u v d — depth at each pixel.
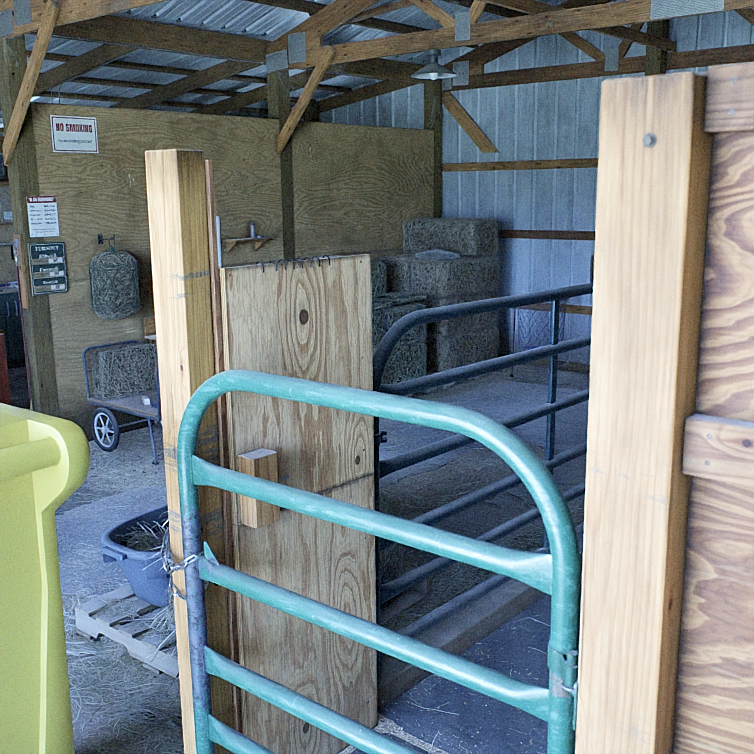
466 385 8.394
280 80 7.657
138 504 5.322
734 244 1.296
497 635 3.710
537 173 8.892
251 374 2.037
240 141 7.406
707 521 1.395
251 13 7.172
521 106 8.883
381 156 8.796
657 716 1.433
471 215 9.488
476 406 7.608
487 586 3.701
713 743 1.454
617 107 1.292
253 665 2.574
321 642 2.797
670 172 1.259
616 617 1.441
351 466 2.799
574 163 8.573
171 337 2.315
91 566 4.445
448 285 8.190
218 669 2.310
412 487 5.567
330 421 2.695
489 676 1.733
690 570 1.428
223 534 2.464
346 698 2.932
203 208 2.263
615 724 1.477
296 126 7.870
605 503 1.418
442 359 8.361
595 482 1.423
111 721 3.138
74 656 3.584
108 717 3.159
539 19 5.979
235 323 2.355
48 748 2.309
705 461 1.339
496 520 4.995
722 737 1.441
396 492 5.477
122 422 6.869
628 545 1.405
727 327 1.323
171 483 2.428
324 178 8.223
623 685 1.454
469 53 9.114
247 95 9.581
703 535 1.403
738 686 1.409
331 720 2.060
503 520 4.994
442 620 3.468
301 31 7.367
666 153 1.258
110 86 8.838
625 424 1.372
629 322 1.338
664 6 5.433
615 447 1.390
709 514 1.391
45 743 2.300
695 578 1.425
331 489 2.742
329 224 8.353
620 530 1.409
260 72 8.993
